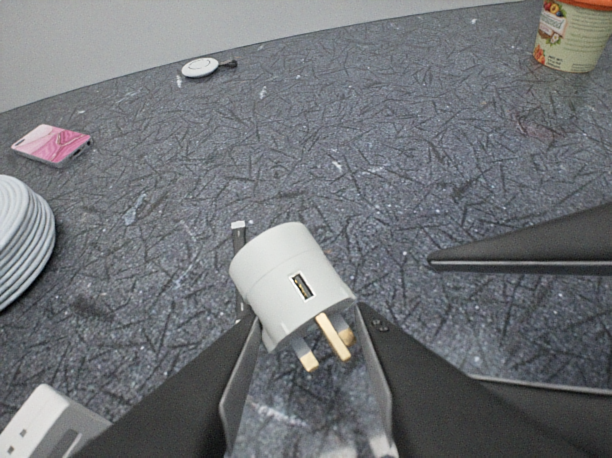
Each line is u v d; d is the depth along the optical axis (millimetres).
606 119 406
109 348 265
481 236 305
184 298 291
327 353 250
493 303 263
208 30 601
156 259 321
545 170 354
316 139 420
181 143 442
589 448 98
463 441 74
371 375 129
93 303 294
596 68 495
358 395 229
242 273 170
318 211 342
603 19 423
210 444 88
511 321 252
